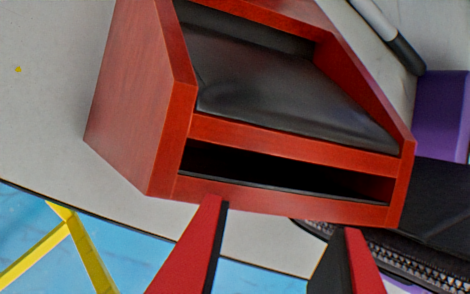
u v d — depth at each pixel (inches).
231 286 45.84
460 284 4.37
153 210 9.24
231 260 9.41
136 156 5.70
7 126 8.99
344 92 6.86
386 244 6.01
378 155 5.45
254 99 5.44
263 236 9.51
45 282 43.57
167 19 6.31
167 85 5.29
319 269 2.96
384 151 5.49
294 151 5.27
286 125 5.30
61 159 9.08
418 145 9.70
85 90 9.21
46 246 38.58
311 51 8.41
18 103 9.04
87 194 9.10
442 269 4.74
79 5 9.28
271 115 5.30
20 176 8.97
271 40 8.30
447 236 5.12
